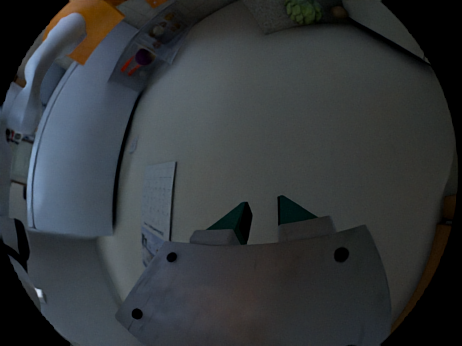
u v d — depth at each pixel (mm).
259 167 235
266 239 204
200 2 507
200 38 534
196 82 412
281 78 234
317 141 184
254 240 215
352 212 137
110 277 985
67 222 418
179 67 553
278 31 250
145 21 595
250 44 304
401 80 70
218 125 309
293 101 214
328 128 175
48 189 336
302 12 127
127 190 619
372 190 123
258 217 219
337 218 149
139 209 490
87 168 560
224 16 479
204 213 287
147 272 57
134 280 494
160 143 463
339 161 160
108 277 1010
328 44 169
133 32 618
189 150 353
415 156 72
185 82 461
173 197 360
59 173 406
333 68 168
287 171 206
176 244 73
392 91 94
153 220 397
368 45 103
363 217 125
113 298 737
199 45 504
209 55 415
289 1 120
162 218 367
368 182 129
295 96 213
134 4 361
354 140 148
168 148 420
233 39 358
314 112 190
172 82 543
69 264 792
